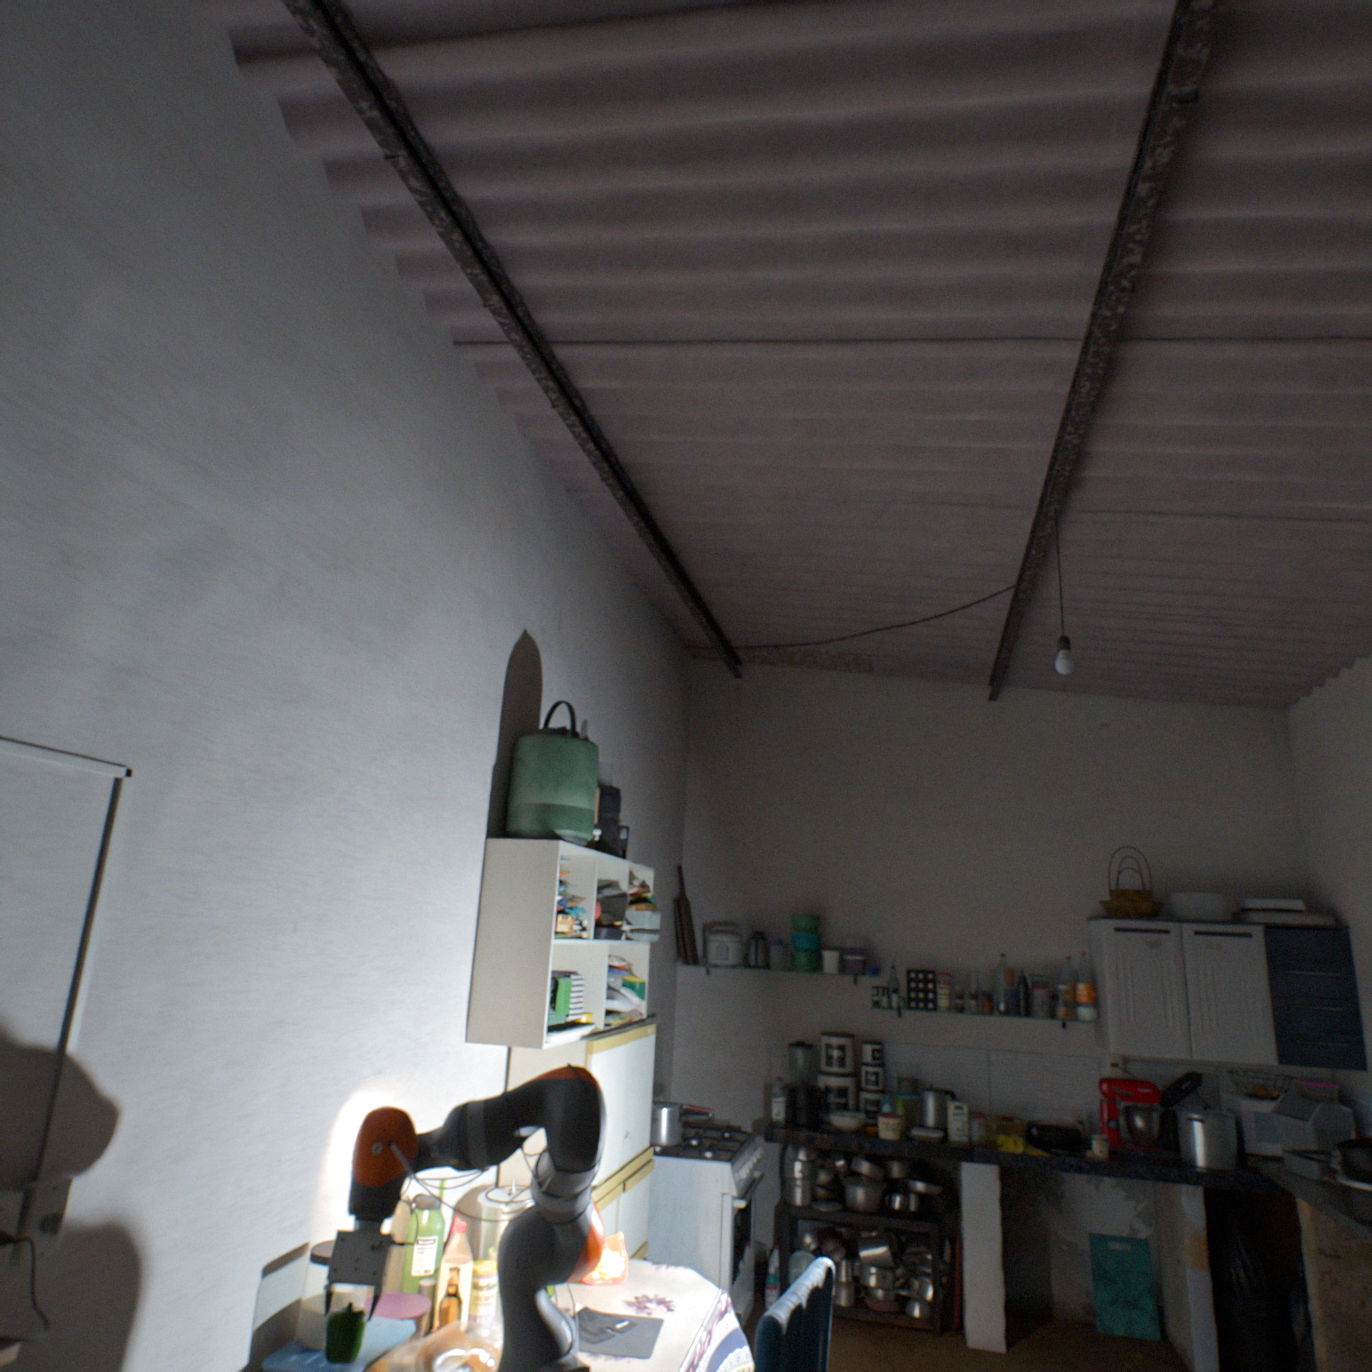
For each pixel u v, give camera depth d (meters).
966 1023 5.436
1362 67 1.708
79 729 1.689
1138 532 3.638
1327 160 1.958
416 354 2.873
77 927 1.678
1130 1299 4.827
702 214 2.351
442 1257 2.744
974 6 1.715
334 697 2.437
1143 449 3.044
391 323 2.736
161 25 1.902
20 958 1.570
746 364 2.995
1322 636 4.363
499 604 3.426
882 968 5.624
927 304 2.544
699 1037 5.765
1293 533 3.485
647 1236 4.300
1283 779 5.392
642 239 2.530
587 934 3.502
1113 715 5.705
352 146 2.342
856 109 1.992
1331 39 1.682
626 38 1.888
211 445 2.020
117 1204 1.752
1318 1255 3.960
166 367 1.901
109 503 1.760
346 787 2.482
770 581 4.874
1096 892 5.462
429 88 2.143
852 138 2.072
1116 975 4.907
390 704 2.698
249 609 2.128
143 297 1.846
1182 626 4.519
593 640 4.436
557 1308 2.118
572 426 3.273
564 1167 1.892
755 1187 4.573
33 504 1.607
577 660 4.219
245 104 2.142
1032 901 5.530
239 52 2.106
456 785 3.081
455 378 3.119
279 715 2.224
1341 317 2.396
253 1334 2.103
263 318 2.191
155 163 1.881
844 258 2.426
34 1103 1.591
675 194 2.343
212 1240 1.986
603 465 3.536
